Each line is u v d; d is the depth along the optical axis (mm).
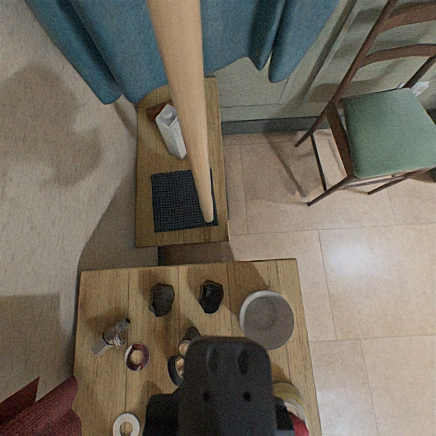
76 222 472
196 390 103
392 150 846
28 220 350
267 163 1358
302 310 421
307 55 903
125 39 341
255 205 1297
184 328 417
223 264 443
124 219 728
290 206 1293
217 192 836
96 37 320
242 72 966
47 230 388
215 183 844
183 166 863
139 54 373
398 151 844
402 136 859
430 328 1132
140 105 931
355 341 1123
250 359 110
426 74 1038
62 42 347
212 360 111
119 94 468
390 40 861
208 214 456
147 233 803
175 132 694
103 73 411
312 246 1237
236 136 1405
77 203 479
